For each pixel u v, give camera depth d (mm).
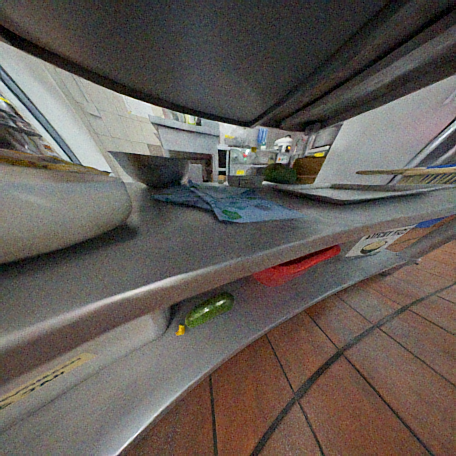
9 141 338
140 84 250
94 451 201
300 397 308
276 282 364
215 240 131
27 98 1355
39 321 67
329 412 300
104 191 107
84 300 73
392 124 1257
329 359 360
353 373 347
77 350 186
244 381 314
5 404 189
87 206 97
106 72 241
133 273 88
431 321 485
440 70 532
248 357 344
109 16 165
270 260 127
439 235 510
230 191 370
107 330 82
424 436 308
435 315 505
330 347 379
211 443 266
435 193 378
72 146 1537
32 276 90
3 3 193
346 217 209
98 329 79
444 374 383
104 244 120
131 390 228
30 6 184
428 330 460
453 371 392
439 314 510
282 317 316
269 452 264
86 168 303
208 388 305
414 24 371
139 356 256
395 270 602
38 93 1369
